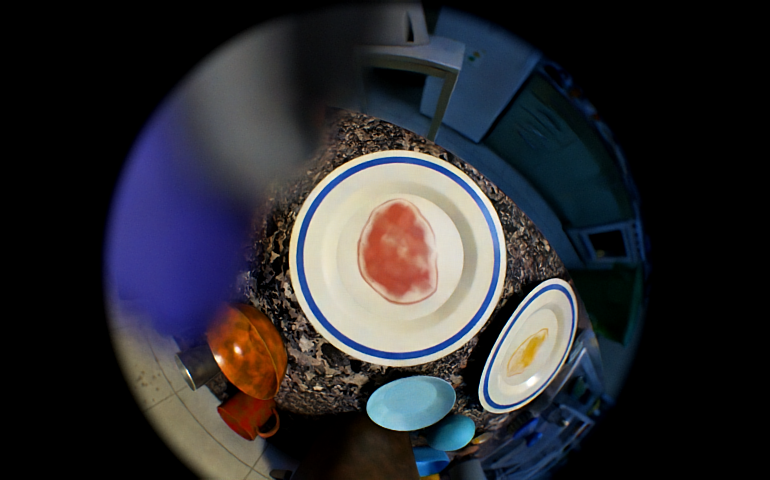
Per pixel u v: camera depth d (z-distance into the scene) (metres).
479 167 0.976
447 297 0.160
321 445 0.119
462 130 0.896
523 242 0.155
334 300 0.157
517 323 0.143
